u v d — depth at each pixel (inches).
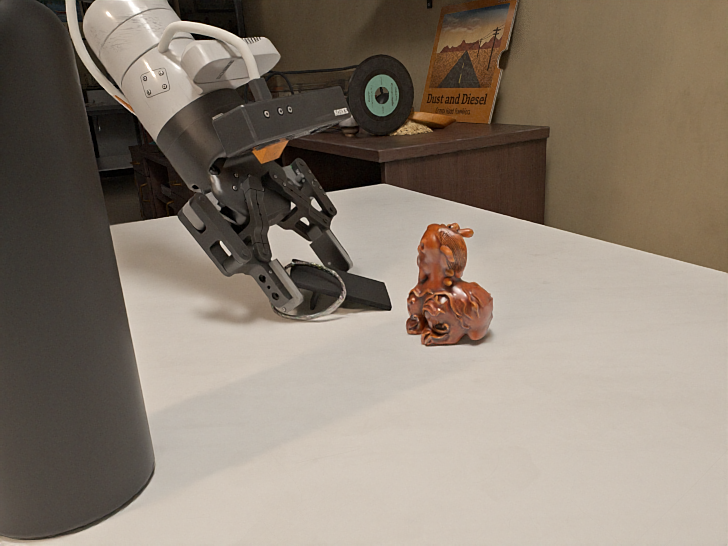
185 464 12.02
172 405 14.22
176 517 10.59
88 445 10.17
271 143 16.58
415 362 15.49
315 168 70.49
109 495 10.60
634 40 50.65
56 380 9.63
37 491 9.97
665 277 20.15
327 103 18.62
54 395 9.67
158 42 18.19
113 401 10.44
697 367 14.41
